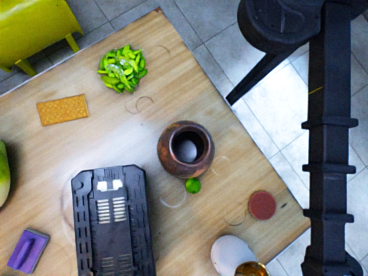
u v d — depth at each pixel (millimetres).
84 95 735
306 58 1686
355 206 1610
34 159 698
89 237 537
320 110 406
